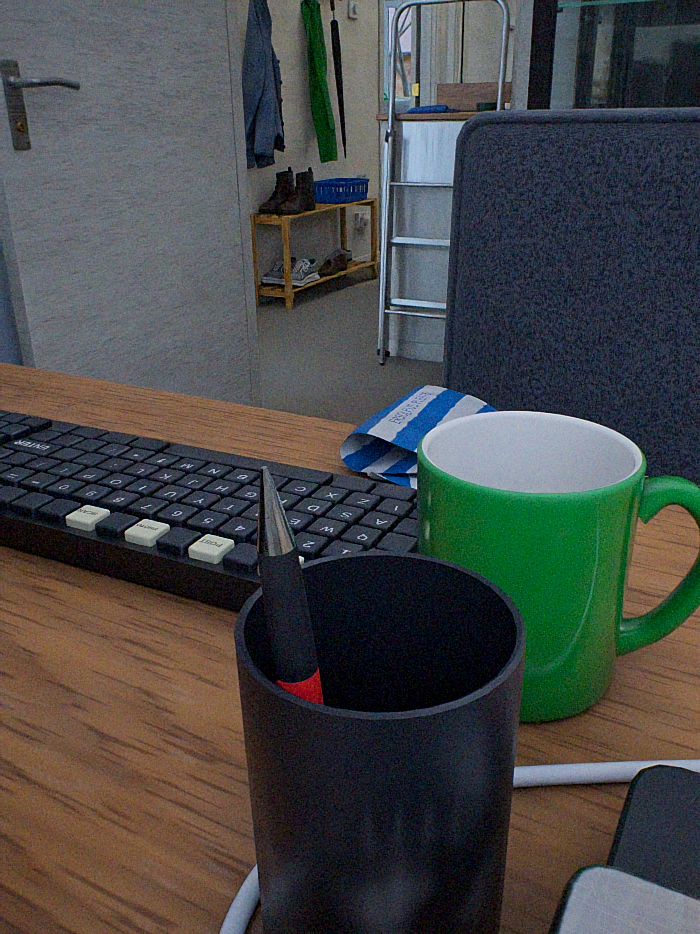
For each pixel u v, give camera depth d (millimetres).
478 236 665
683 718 310
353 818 176
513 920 235
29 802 278
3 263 1784
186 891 245
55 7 1611
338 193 4854
